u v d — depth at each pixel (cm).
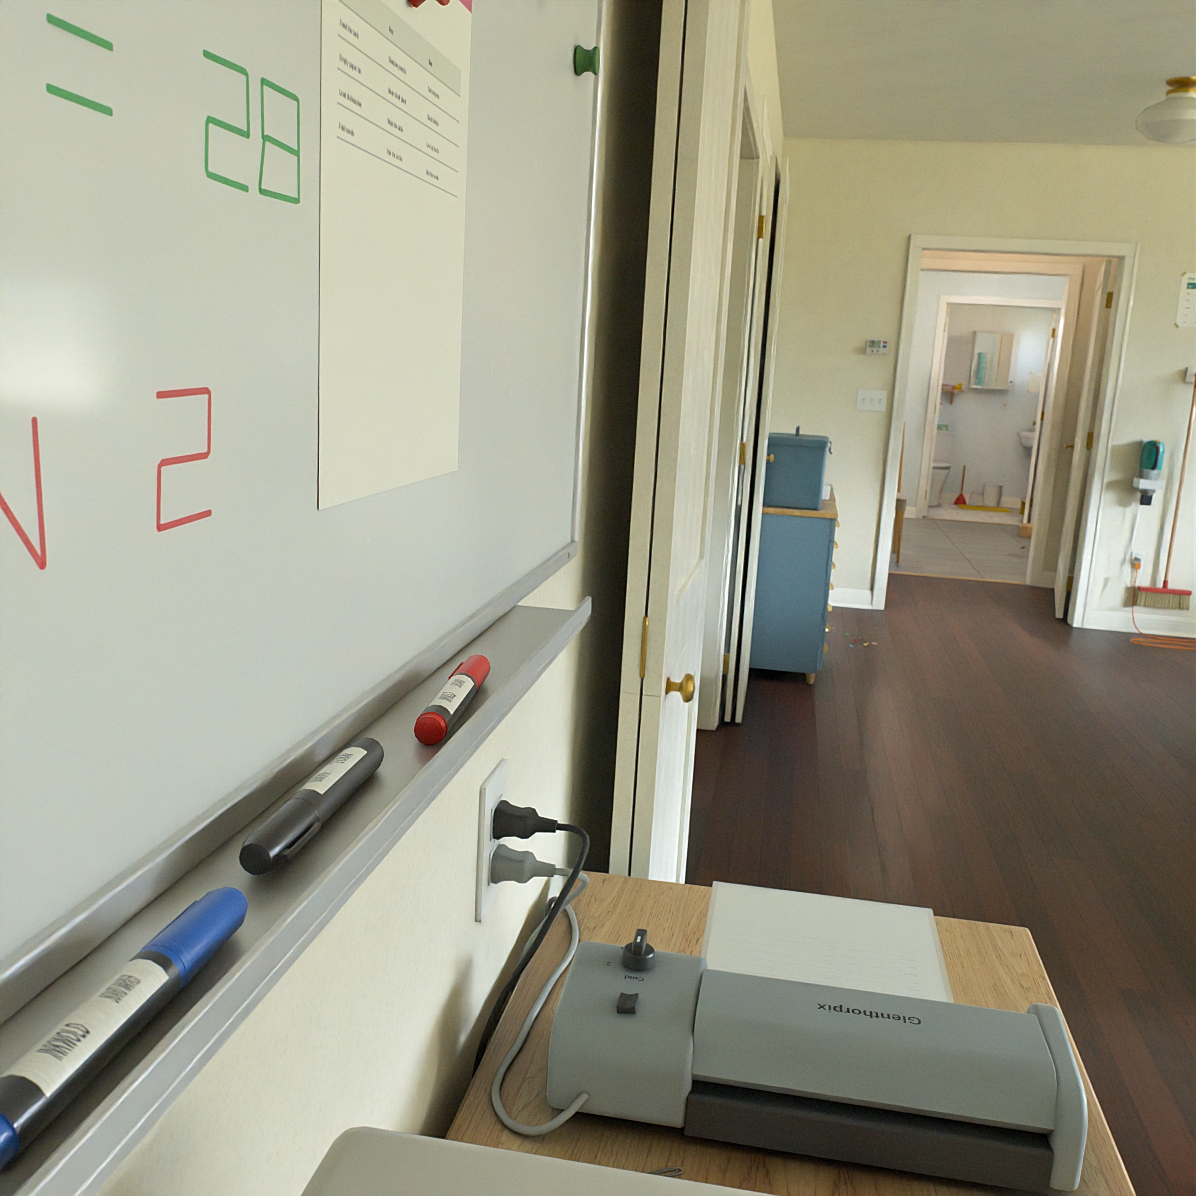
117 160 35.0
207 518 42.3
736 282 399.7
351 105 51.7
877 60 467.9
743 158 390.5
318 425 51.4
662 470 122.9
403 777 53.0
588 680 138.5
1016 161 615.6
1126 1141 209.3
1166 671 562.0
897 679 518.7
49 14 31.3
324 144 49.3
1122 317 619.6
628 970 88.1
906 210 629.5
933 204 626.6
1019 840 344.1
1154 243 611.6
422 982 79.5
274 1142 56.4
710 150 134.0
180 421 39.9
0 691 31.8
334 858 44.3
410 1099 79.1
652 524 126.1
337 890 41.0
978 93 512.3
